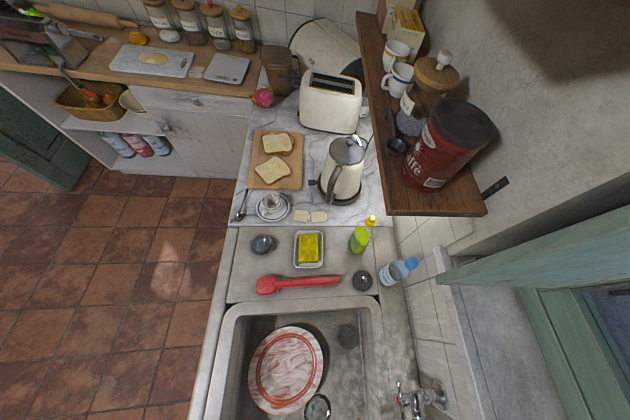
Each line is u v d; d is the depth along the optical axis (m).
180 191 1.647
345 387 0.712
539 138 0.316
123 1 1.035
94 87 1.287
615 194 0.276
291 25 1.164
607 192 0.269
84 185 1.538
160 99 1.067
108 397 1.085
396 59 0.520
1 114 1.155
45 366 1.094
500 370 0.418
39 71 0.890
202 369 0.541
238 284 0.644
